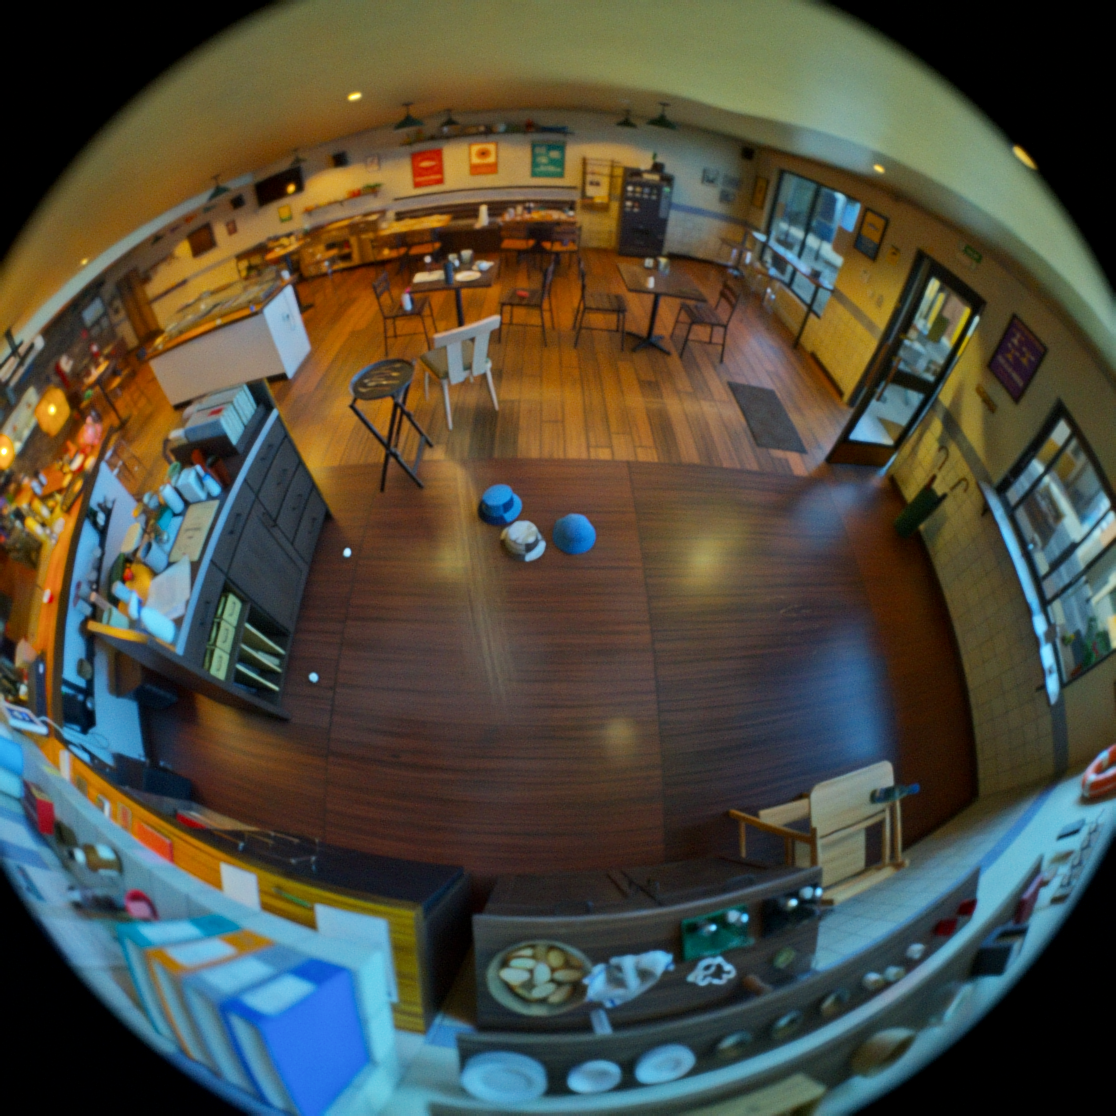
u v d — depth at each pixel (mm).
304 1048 166
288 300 3059
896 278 2183
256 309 2594
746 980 662
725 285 3159
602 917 851
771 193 3677
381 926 721
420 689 2054
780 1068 158
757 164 3592
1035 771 921
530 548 2426
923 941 377
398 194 4319
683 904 877
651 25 299
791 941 736
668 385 3373
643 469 2840
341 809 1693
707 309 3411
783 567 2482
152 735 1681
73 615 1259
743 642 2224
